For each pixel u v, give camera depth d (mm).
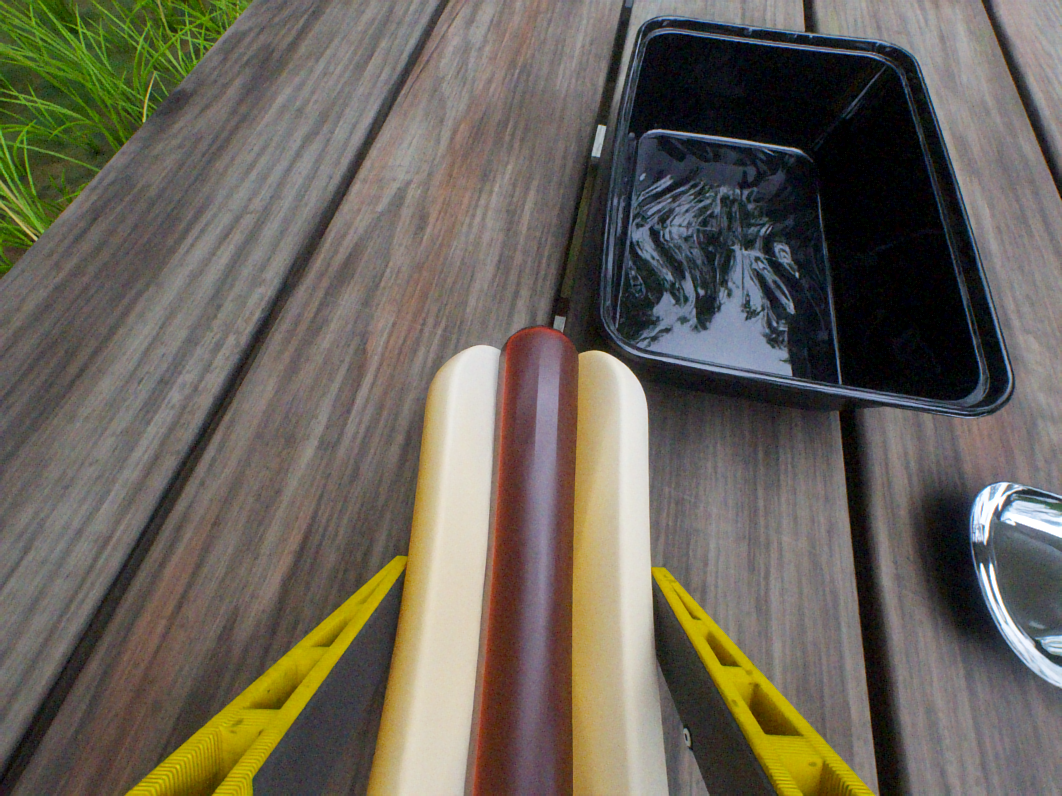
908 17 225
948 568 114
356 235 156
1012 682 104
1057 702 102
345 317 142
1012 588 109
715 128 178
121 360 133
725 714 53
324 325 140
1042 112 195
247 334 139
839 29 219
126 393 129
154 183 164
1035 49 215
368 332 140
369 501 117
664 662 77
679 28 153
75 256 149
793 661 104
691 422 129
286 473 120
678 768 95
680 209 160
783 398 120
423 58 202
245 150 173
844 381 134
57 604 106
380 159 173
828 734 99
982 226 165
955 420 132
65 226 155
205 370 133
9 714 97
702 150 175
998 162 180
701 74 162
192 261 150
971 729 100
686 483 122
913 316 118
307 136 178
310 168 170
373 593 77
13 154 1174
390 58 201
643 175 171
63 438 123
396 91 200
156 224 156
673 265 149
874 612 112
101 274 146
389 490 119
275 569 110
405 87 192
